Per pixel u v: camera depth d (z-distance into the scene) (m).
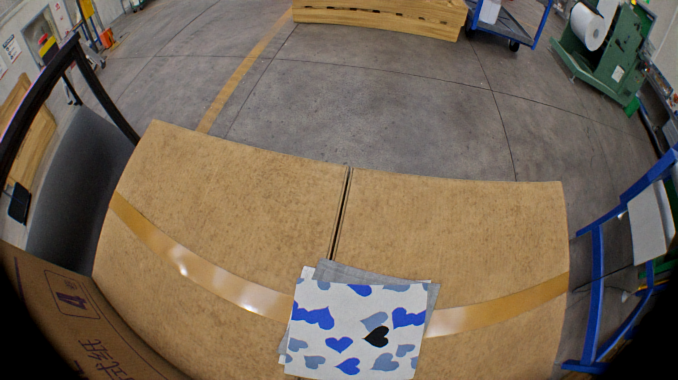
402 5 1.297
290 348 0.154
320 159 0.822
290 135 0.893
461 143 0.853
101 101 0.358
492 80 1.136
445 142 0.860
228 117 0.956
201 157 0.356
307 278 0.234
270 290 0.218
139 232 0.233
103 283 0.116
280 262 0.249
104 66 1.466
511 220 0.262
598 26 0.757
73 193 0.342
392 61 1.219
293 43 1.352
